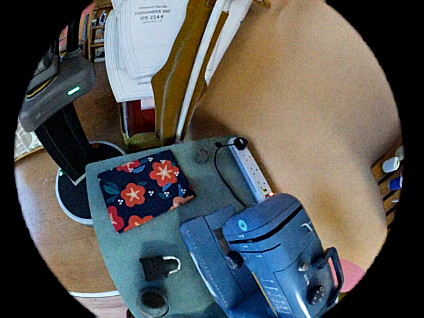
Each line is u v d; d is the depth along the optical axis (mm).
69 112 430
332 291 106
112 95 1498
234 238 192
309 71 320
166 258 299
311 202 409
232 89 618
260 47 429
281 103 437
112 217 313
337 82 261
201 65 362
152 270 265
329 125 319
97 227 291
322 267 120
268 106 485
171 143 615
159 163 440
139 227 334
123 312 505
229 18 363
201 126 939
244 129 619
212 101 771
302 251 138
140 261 267
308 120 372
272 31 361
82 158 651
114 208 326
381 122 178
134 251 296
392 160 127
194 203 421
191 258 319
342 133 290
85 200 667
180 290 275
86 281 535
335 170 326
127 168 398
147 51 368
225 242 300
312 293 98
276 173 522
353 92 231
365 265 203
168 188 409
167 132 557
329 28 200
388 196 155
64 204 590
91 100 1355
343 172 304
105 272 652
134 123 794
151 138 1196
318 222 389
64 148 496
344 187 304
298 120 401
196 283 297
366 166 239
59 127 415
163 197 391
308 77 330
